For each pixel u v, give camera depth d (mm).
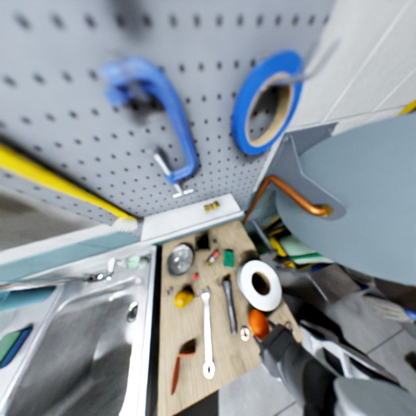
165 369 311
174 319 377
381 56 174
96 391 376
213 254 466
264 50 116
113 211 225
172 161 187
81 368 412
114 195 207
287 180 285
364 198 172
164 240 545
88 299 483
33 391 313
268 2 94
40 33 76
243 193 362
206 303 393
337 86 191
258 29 104
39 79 90
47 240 279
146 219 291
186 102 131
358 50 158
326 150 201
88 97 105
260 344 262
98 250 410
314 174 233
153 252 518
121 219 239
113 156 153
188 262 485
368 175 162
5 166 112
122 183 192
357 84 200
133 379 292
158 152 153
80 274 476
